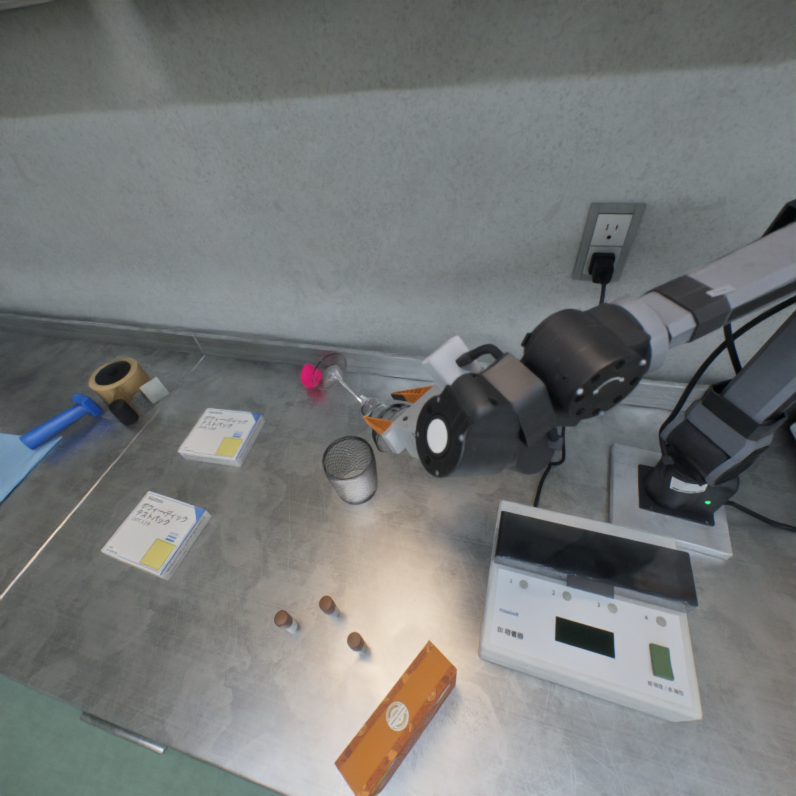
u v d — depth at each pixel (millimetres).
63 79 620
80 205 800
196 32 527
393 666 496
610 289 641
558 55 452
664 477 544
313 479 693
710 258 568
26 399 923
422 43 475
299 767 442
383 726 359
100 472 754
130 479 735
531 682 471
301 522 641
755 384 419
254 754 453
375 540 608
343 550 603
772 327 618
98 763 1124
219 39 526
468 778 422
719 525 552
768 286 251
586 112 483
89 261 918
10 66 627
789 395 399
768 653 466
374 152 580
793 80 419
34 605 596
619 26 423
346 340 889
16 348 1073
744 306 255
